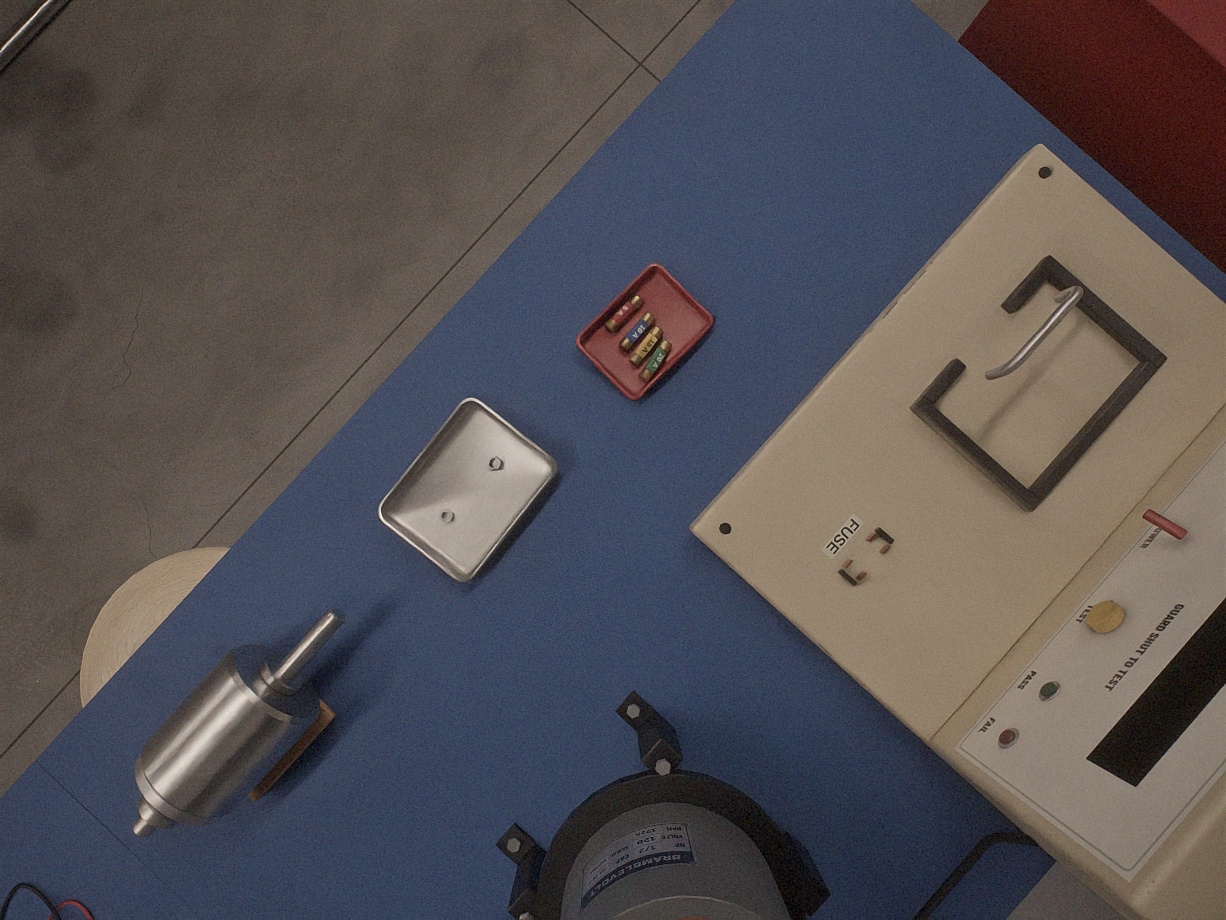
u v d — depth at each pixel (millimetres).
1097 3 697
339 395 1565
